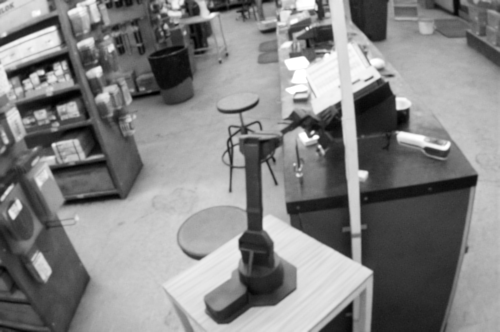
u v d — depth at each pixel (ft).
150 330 7.395
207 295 3.705
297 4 14.635
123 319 7.740
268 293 3.764
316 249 4.216
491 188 8.834
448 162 4.633
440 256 4.965
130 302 8.147
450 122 12.053
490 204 8.361
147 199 11.613
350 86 3.751
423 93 14.304
